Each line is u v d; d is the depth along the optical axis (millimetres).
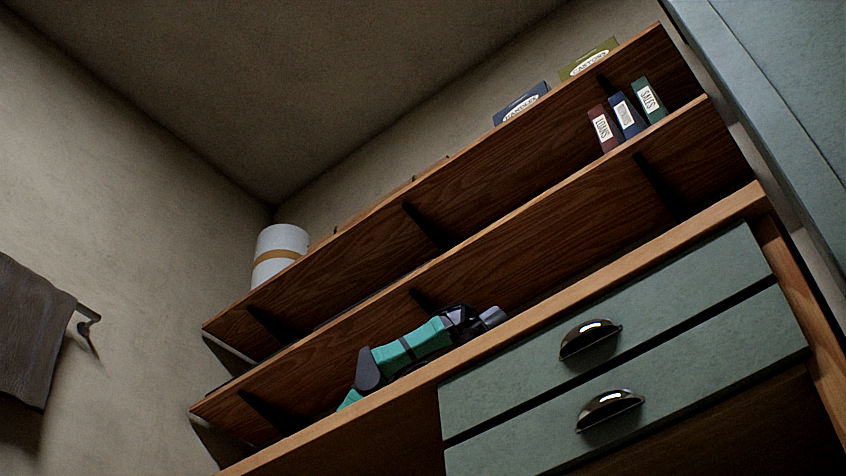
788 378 822
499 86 2674
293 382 2196
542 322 1087
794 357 820
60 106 2520
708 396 859
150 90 2832
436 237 2231
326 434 1256
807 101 1084
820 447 948
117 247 2422
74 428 1935
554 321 1087
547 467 951
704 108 1613
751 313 879
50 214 2250
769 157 1196
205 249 2789
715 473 965
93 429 1984
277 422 2257
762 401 847
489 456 1022
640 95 1792
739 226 959
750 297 892
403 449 1304
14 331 1830
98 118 2657
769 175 1716
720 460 940
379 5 2663
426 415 1233
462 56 2829
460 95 2809
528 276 1946
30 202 2205
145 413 2165
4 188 2144
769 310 865
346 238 2270
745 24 1259
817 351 815
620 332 995
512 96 2588
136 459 2050
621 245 1891
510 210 2235
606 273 1054
